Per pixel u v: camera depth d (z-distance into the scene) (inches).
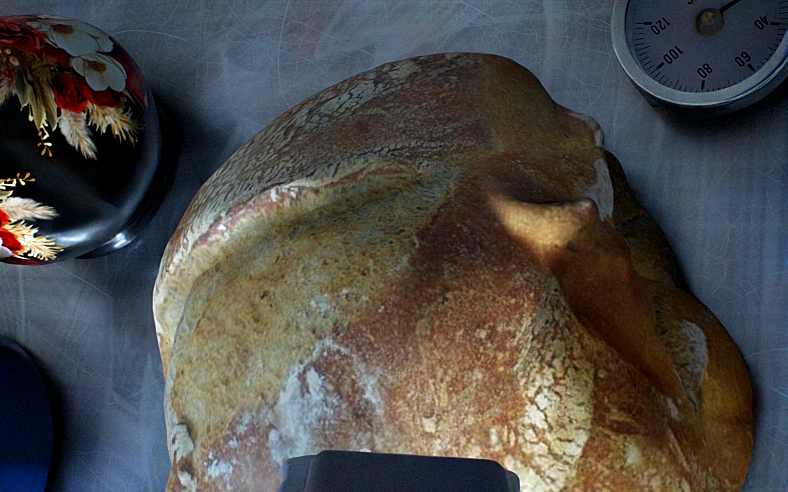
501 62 15.16
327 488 7.31
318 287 13.37
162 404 18.67
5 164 16.89
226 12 20.01
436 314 12.87
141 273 19.44
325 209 14.12
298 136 14.87
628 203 15.41
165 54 20.34
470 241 13.29
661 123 16.39
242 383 13.54
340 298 13.21
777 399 14.89
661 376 13.23
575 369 12.77
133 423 18.81
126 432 18.83
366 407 12.88
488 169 14.01
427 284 13.02
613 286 13.40
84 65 17.65
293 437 13.15
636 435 12.83
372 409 12.86
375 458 7.81
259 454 13.32
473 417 12.64
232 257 14.49
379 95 14.83
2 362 18.84
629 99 16.67
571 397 12.70
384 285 13.13
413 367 12.78
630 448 12.80
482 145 14.34
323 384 13.04
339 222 13.87
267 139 15.37
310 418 13.08
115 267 19.70
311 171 14.16
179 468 14.16
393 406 12.80
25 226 17.59
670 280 15.04
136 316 19.28
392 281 13.12
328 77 18.84
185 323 14.72
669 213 16.04
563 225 13.24
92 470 18.93
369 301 13.10
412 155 14.23
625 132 16.58
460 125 14.43
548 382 12.71
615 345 13.03
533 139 14.48
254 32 19.66
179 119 19.88
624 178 15.77
